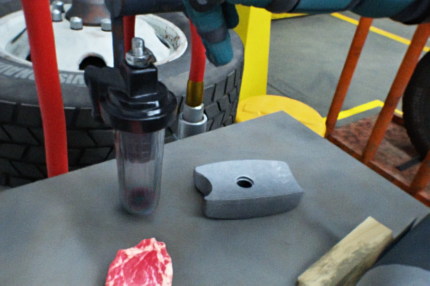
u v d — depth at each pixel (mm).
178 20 1046
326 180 349
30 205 288
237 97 907
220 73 789
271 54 3066
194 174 314
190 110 418
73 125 652
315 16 4067
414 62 1606
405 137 2205
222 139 386
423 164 1675
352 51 1807
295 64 2947
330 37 3554
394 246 222
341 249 239
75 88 662
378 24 4038
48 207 288
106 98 237
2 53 777
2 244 258
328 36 3572
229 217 294
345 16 4174
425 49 3517
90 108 638
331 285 217
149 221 286
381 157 2013
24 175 705
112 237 271
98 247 263
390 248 237
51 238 265
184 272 253
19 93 636
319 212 314
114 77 236
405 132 2251
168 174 332
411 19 240
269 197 290
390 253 211
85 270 247
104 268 250
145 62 225
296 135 407
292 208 309
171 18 1063
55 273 244
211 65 806
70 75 695
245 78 1715
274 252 275
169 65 780
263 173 318
